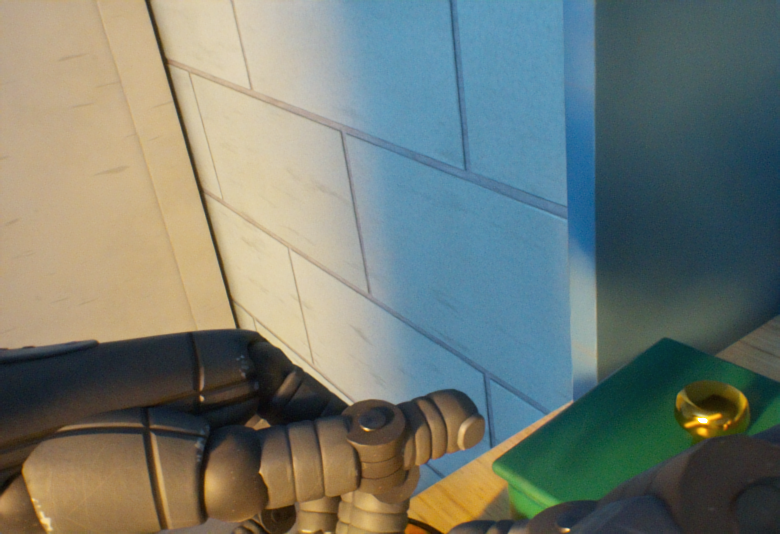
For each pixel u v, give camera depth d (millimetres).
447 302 867
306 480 162
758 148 431
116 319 1414
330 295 1129
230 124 1193
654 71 362
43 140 1250
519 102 651
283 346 1388
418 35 729
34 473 153
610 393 317
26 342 1339
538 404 801
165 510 156
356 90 855
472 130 716
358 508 187
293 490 163
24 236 1281
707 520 59
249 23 1009
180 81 1301
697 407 267
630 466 282
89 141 1288
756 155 432
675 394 312
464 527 103
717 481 61
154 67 1299
